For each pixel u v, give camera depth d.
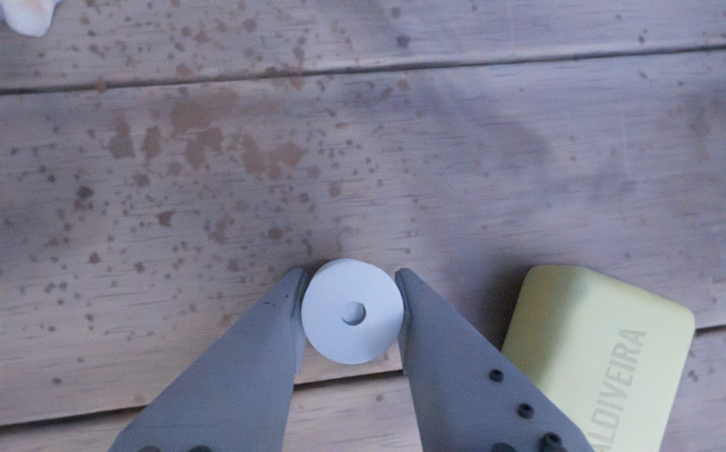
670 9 0.156
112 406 0.133
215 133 0.136
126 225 0.135
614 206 0.152
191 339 0.136
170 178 0.137
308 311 0.095
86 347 0.133
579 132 0.152
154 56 0.137
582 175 0.151
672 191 0.155
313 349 0.140
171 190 0.137
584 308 0.114
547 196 0.150
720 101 0.158
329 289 0.096
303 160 0.141
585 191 0.151
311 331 0.095
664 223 0.154
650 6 0.155
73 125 0.134
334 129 0.143
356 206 0.143
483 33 0.148
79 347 0.133
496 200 0.148
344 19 0.143
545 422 0.061
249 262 0.139
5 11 0.121
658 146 0.155
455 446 0.059
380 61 0.145
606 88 0.153
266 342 0.082
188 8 0.138
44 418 0.132
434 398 0.070
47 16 0.130
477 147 0.148
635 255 0.153
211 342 0.137
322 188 0.142
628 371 0.115
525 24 0.150
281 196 0.140
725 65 0.158
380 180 0.144
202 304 0.137
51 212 0.133
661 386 0.116
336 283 0.096
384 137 0.144
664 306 0.118
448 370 0.074
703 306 0.155
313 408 0.139
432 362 0.077
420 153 0.145
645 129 0.154
